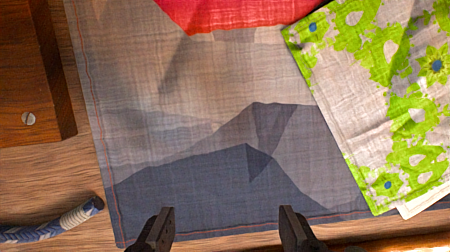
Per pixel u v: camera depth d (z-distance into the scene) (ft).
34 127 0.607
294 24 0.643
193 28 0.644
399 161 0.718
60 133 0.615
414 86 0.680
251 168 0.719
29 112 0.601
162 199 0.726
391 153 0.713
